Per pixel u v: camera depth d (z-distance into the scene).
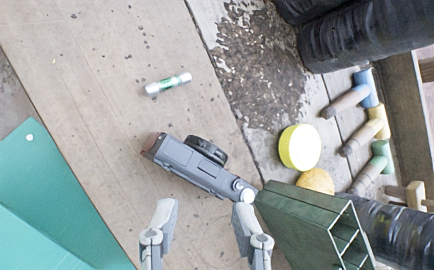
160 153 0.177
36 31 0.189
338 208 0.206
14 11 0.180
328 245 0.205
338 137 0.386
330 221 0.198
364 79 0.384
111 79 0.220
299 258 0.286
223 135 0.279
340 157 0.390
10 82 0.641
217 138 0.275
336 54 0.283
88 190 0.212
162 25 0.242
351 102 0.360
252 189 0.219
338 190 0.390
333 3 0.262
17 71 0.183
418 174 0.469
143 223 0.236
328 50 0.287
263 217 0.303
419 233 0.236
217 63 0.274
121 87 0.224
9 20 0.179
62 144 0.201
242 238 0.115
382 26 0.223
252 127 0.299
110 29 0.218
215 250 0.277
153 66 0.239
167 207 0.132
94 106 0.213
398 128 0.463
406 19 0.203
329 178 0.326
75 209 0.719
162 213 0.125
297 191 0.260
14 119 0.649
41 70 0.192
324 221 0.201
